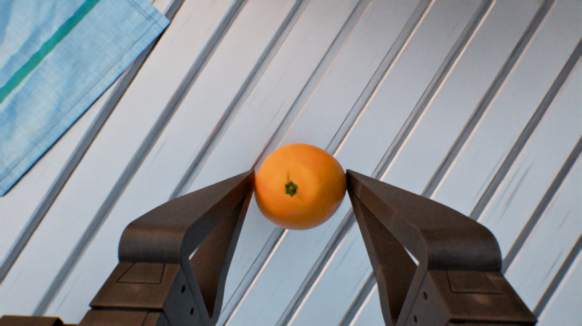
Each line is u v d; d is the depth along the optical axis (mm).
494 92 228
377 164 223
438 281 64
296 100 225
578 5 225
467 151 223
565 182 224
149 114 222
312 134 222
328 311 222
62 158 221
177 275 69
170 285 66
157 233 73
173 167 221
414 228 72
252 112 222
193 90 222
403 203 89
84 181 221
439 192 223
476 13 236
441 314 60
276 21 223
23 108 218
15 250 225
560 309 223
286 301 221
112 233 221
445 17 224
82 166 221
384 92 223
